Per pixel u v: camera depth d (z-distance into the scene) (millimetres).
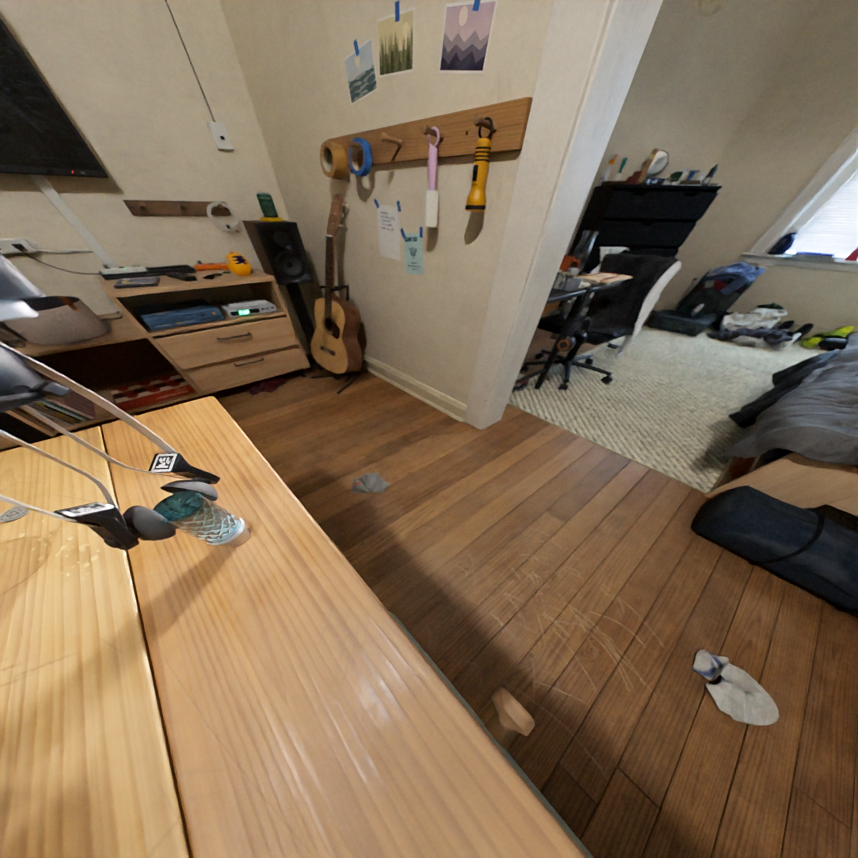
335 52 838
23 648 203
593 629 768
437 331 1251
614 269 1518
